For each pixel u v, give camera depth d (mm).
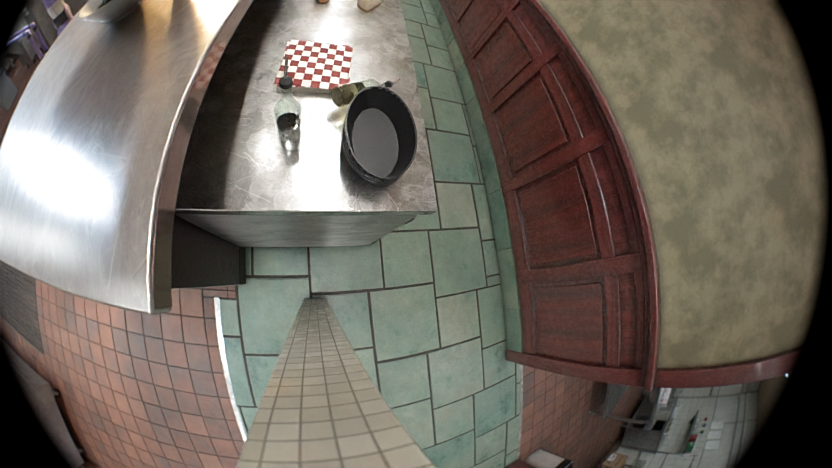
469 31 1900
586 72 891
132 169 148
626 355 678
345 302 1224
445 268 1492
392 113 579
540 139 1315
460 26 2042
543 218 1306
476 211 1716
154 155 163
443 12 2266
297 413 140
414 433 1067
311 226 665
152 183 157
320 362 271
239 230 641
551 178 1251
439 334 1347
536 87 1300
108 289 105
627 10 599
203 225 546
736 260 263
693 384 267
